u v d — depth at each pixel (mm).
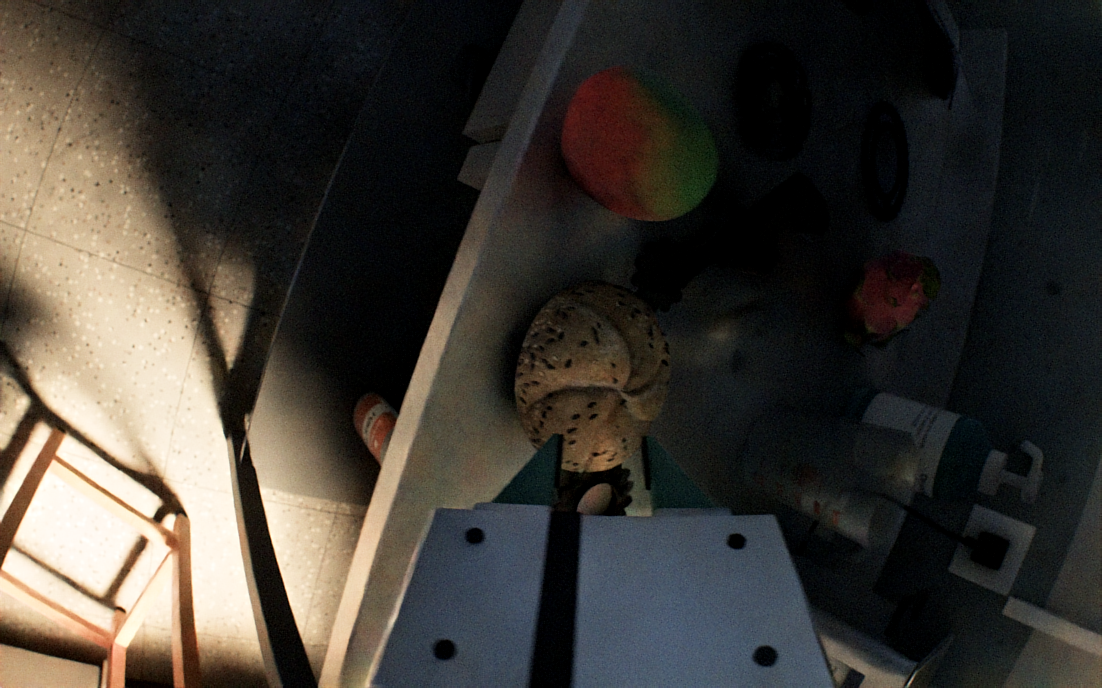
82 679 767
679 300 359
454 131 969
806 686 110
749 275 410
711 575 148
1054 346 477
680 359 384
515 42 391
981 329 558
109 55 724
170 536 846
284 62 920
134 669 924
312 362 912
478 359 295
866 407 529
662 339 316
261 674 1119
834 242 477
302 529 1132
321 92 976
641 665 121
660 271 337
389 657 122
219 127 882
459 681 117
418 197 960
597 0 287
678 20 323
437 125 948
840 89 444
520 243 295
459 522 172
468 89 891
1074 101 485
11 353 720
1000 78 569
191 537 986
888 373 617
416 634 130
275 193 973
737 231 371
